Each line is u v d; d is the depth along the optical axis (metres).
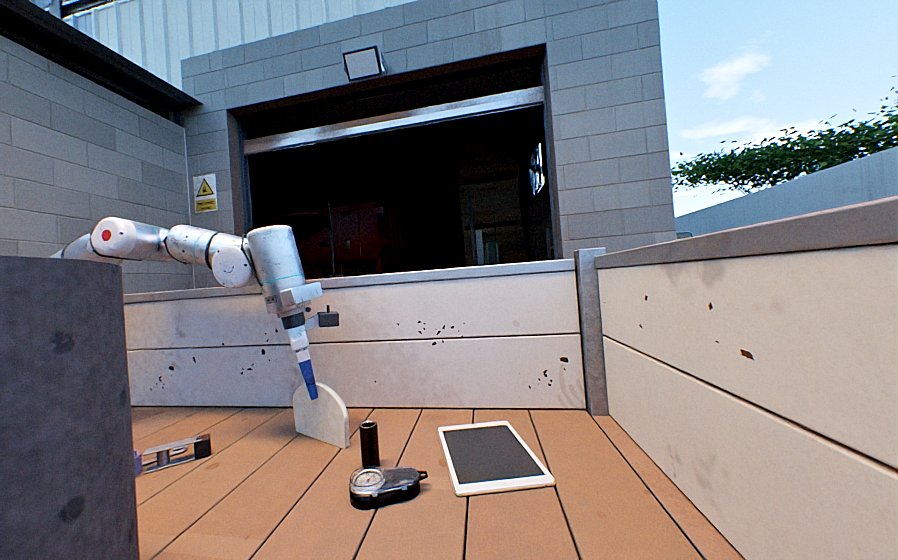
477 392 0.853
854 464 0.247
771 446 0.320
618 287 0.653
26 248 2.072
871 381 0.232
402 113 3.039
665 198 2.415
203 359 1.025
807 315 0.275
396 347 0.897
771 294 0.308
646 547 0.397
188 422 0.911
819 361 0.268
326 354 0.940
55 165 2.248
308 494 0.549
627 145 2.465
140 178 2.812
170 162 3.102
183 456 0.709
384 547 0.426
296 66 3.024
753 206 6.054
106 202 2.539
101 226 0.821
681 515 0.444
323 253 9.475
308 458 0.667
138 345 1.076
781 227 0.288
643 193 2.445
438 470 0.592
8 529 0.268
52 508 0.295
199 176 3.240
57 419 0.304
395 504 0.508
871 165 4.212
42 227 2.156
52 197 2.218
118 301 0.394
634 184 2.457
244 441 0.767
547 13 2.578
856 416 0.243
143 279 2.774
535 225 7.439
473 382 0.855
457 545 0.421
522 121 8.960
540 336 0.822
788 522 0.308
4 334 0.274
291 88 3.034
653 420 0.551
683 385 0.458
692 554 0.383
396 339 0.899
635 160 2.454
